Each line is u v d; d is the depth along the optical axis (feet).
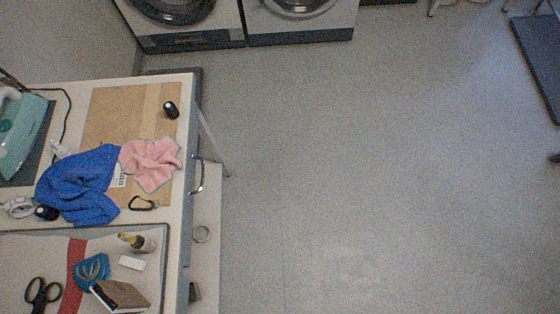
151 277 2.775
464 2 7.877
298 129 6.659
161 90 3.597
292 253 5.680
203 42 7.315
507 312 5.156
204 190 5.455
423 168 6.201
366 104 6.827
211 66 7.415
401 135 6.502
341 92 6.974
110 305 2.198
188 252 3.277
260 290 5.458
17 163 3.235
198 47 7.443
